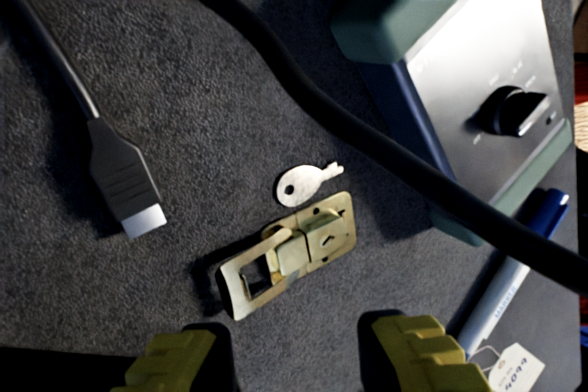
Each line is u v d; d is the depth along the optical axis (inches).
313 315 10.10
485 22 8.03
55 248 6.79
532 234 3.11
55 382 6.20
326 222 9.03
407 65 7.44
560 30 11.43
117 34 6.31
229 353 4.89
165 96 6.91
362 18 7.10
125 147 6.43
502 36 8.37
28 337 7.00
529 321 15.68
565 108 12.66
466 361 14.22
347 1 7.79
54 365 6.52
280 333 9.75
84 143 6.53
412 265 11.37
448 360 4.02
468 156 8.97
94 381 6.48
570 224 14.99
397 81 7.67
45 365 6.46
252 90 7.61
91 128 6.19
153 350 4.52
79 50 6.14
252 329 9.30
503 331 14.92
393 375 3.87
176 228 7.69
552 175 13.43
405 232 10.83
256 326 9.33
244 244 8.52
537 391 18.01
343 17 7.49
